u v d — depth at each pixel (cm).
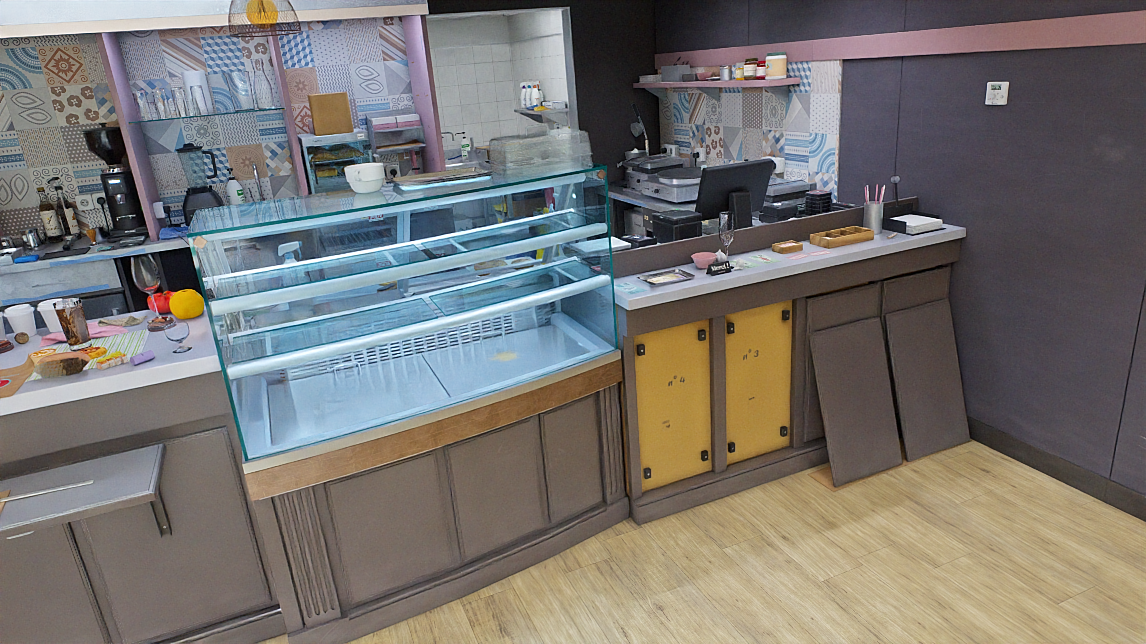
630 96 519.3
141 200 374.4
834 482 304.6
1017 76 281.0
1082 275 273.3
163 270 382.6
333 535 234.7
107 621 228.8
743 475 305.8
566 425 268.8
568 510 279.0
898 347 315.5
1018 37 275.8
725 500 303.3
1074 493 288.7
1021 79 279.8
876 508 289.9
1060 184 274.1
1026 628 226.1
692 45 475.8
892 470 314.3
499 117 805.5
